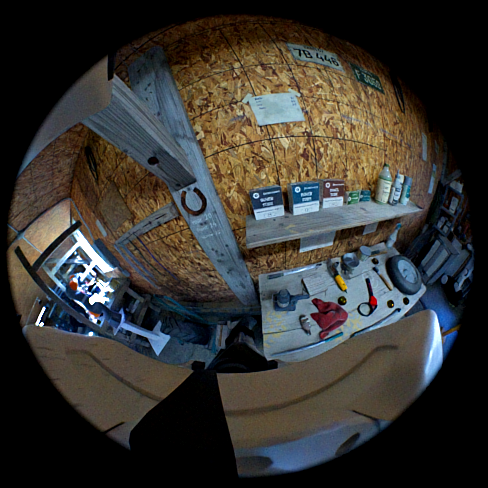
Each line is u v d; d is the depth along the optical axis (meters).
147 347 1.077
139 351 0.984
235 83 0.137
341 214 0.342
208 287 1.073
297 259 0.759
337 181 0.321
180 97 0.155
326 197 0.379
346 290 0.478
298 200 0.388
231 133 0.306
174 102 0.151
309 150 0.320
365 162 0.262
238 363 0.052
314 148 0.308
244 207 0.531
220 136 0.314
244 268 0.754
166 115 0.185
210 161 0.387
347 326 0.343
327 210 0.392
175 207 0.520
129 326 0.848
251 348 0.069
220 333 1.011
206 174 0.386
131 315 1.158
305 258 0.750
